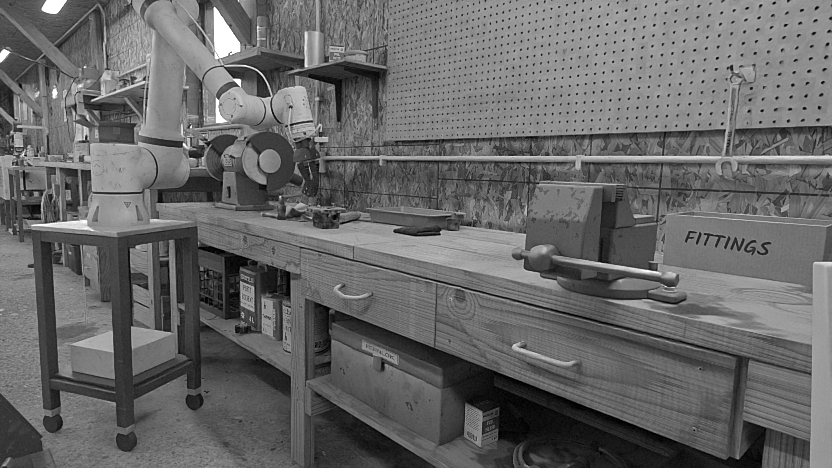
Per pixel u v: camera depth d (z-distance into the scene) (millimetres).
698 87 1245
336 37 2369
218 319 2263
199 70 1697
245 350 2730
